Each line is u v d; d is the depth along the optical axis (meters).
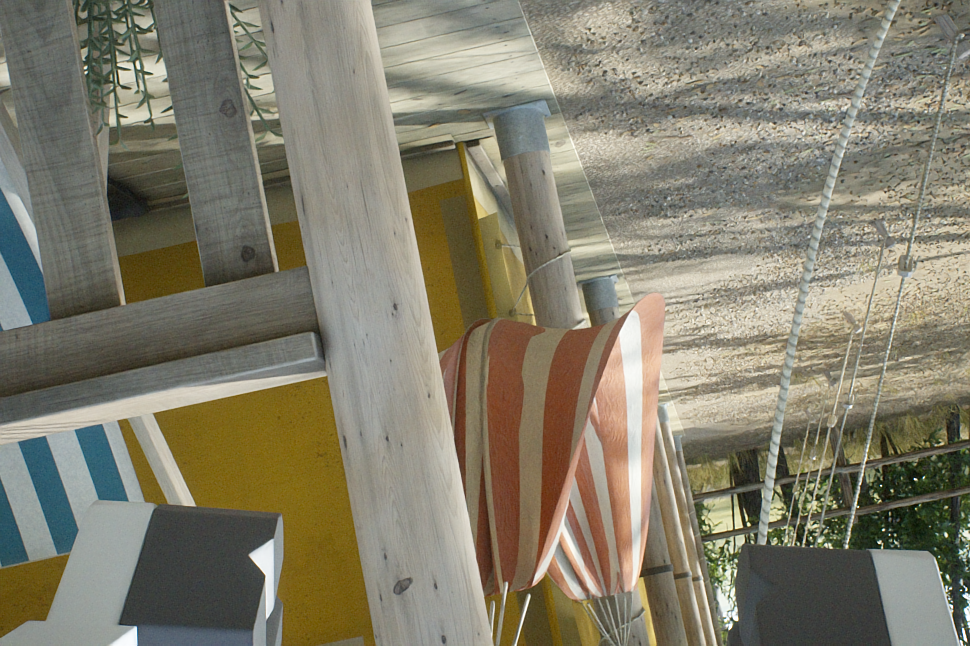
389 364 1.902
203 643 0.145
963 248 8.475
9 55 2.063
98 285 2.020
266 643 0.159
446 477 1.905
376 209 1.930
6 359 1.979
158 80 4.055
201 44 2.042
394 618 1.876
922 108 5.662
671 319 8.832
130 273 5.066
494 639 4.834
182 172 4.786
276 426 4.970
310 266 1.948
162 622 0.144
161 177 4.795
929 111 5.710
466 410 2.647
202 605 0.146
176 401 1.990
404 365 1.907
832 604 0.151
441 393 1.936
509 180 4.798
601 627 4.406
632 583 4.267
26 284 2.872
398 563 1.876
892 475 17.813
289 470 4.952
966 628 22.689
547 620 4.825
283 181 4.997
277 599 0.164
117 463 2.977
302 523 4.930
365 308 1.910
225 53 2.038
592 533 4.176
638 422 3.819
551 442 2.681
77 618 0.144
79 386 1.925
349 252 1.919
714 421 14.321
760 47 4.691
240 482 4.961
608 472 3.909
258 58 4.038
